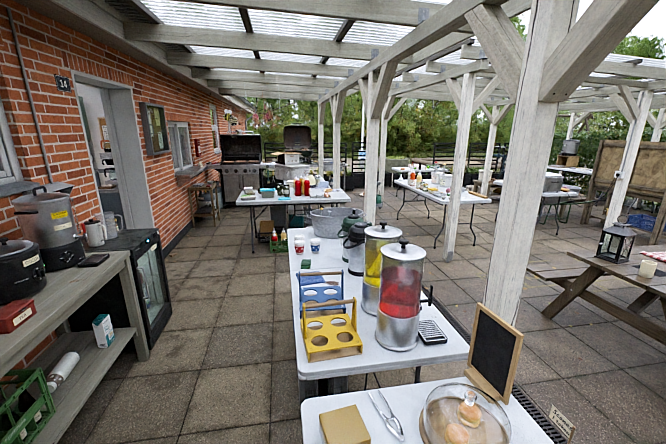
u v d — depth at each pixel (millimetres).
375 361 1250
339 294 1656
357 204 7046
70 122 2321
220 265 3854
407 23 1788
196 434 1716
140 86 3545
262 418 1818
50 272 1723
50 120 2117
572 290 2558
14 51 1837
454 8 1415
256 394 1984
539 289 3328
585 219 5666
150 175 3725
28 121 1927
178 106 4870
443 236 4973
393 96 5622
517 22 23021
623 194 4127
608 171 5194
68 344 1976
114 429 1737
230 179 6414
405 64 2934
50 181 2081
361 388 2038
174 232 4462
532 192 1084
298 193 4291
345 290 1802
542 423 1796
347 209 2879
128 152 3471
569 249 4465
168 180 4320
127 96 3312
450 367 2223
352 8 1716
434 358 1282
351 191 8508
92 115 5282
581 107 7267
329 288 1722
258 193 4479
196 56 3312
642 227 4822
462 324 2724
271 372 2172
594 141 7807
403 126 18229
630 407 1897
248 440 1687
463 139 3511
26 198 1623
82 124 2464
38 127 1983
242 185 6491
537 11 965
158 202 3938
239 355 2326
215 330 2613
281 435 1717
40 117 2030
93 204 2574
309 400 1067
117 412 1842
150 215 3708
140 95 3541
